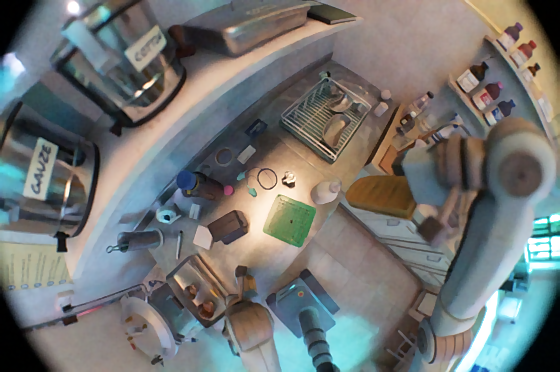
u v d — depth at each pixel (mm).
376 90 736
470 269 73
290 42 212
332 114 657
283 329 1023
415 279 1121
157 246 458
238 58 195
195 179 360
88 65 54
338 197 544
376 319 1016
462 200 517
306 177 565
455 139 87
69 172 85
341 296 1121
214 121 498
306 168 576
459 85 318
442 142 104
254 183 555
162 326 329
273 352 167
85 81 63
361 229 1313
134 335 241
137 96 120
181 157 475
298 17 209
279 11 168
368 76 735
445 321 89
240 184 553
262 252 483
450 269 115
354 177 568
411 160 141
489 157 52
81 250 99
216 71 185
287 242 447
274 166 576
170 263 454
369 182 285
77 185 96
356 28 544
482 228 65
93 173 125
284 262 474
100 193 127
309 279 1067
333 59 810
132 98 118
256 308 198
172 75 149
